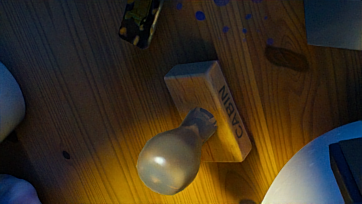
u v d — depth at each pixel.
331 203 0.234
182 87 0.321
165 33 0.329
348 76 0.291
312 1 0.260
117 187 0.422
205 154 0.340
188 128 0.312
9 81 0.405
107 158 0.410
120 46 0.349
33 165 0.456
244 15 0.300
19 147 0.452
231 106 0.325
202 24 0.314
